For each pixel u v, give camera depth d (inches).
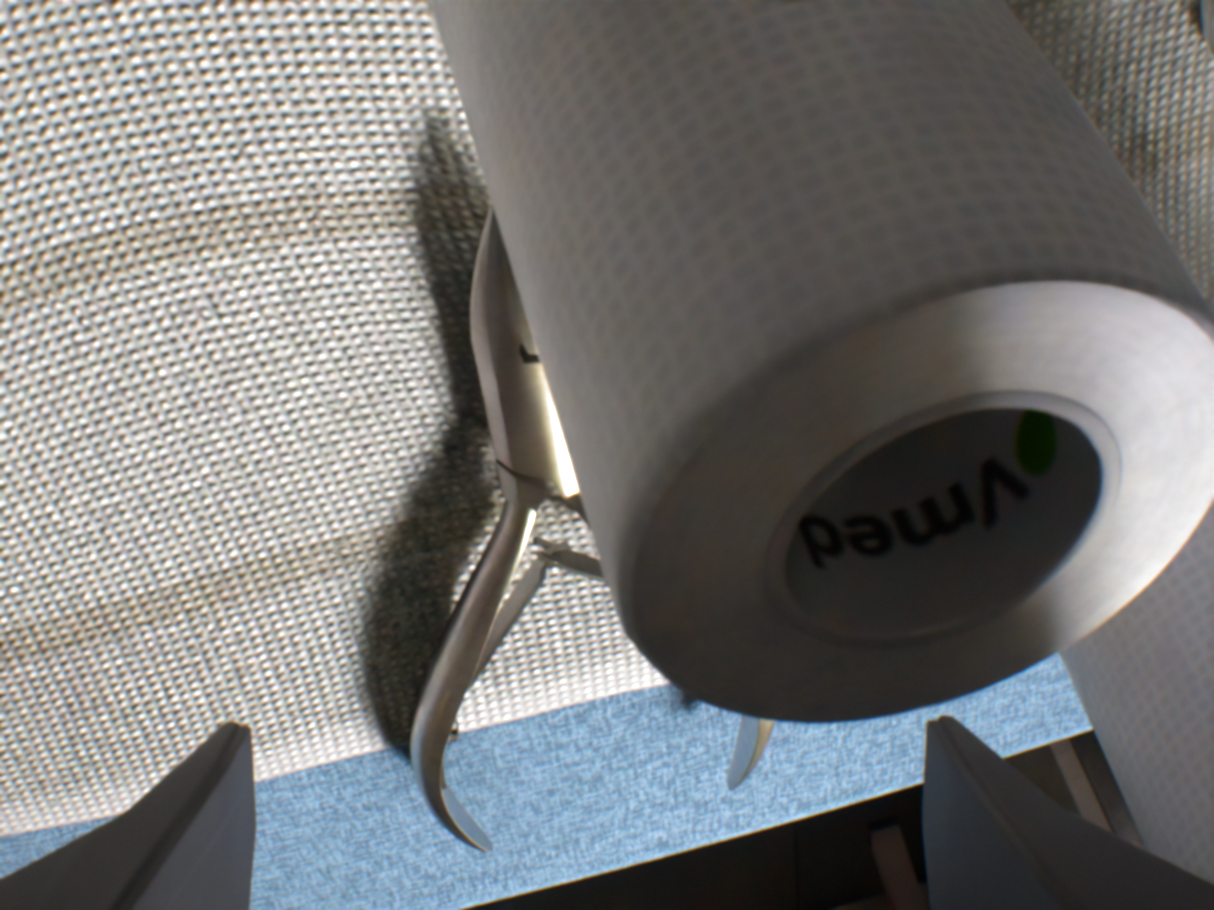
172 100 7.10
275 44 7.03
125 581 8.75
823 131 4.70
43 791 9.64
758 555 4.78
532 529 9.06
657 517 4.61
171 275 7.64
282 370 8.09
